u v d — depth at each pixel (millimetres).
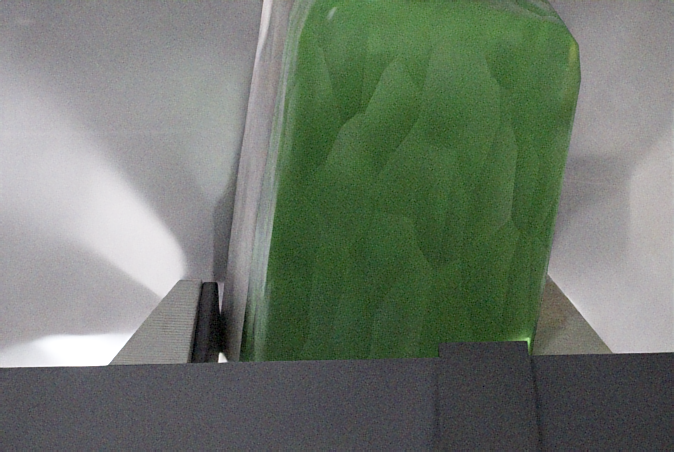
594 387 182
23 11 246
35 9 246
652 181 260
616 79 255
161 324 244
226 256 259
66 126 251
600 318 266
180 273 259
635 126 257
